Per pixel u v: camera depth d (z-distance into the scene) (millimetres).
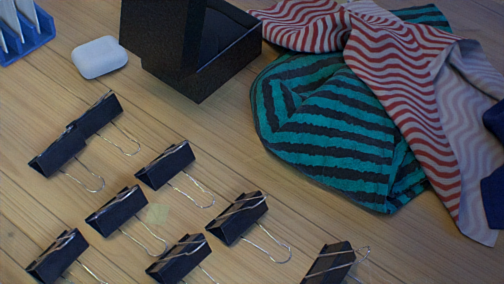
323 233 638
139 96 737
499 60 784
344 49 715
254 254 623
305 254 625
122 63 752
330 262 594
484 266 619
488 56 788
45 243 624
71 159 684
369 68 707
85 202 653
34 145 694
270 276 610
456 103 720
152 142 699
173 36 653
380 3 840
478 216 650
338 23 716
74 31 799
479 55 778
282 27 775
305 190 667
